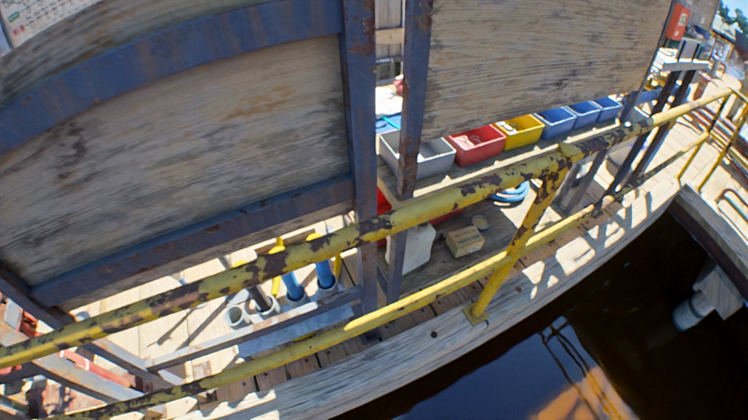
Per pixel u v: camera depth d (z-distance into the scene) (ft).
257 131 1.654
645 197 5.758
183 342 4.647
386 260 4.569
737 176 6.980
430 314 4.886
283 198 2.013
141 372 2.719
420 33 1.595
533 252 5.574
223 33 1.157
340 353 4.527
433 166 2.734
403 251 3.326
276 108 1.606
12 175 1.083
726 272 5.554
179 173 1.613
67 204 1.375
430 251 4.740
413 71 1.764
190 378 4.242
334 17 1.304
